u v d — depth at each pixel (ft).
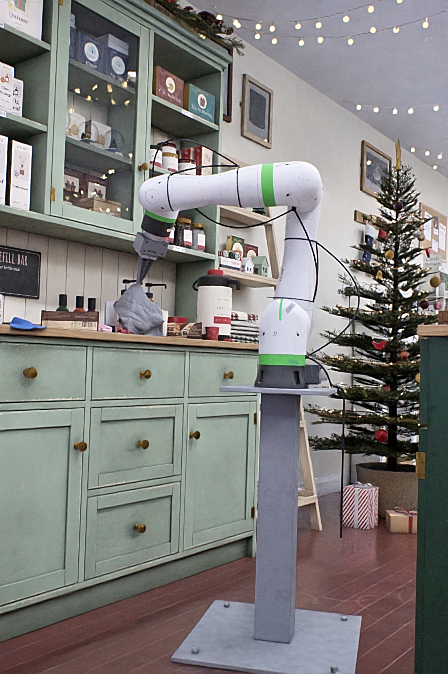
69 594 6.803
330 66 12.612
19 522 6.245
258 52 12.045
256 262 11.267
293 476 6.309
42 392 6.420
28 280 8.048
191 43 9.254
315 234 7.084
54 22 7.480
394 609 7.349
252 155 11.898
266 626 6.302
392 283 12.680
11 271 7.862
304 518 11.639
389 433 11.715
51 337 6.505
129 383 7.325
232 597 7.568
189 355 8.124
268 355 6.382
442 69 12.590
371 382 12.240
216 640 6.272
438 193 19.078
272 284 11.216
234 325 10.167
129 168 8.712
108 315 7.828
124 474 7.267
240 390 6.139
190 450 8.129
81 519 6.797
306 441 11.045
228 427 8.763
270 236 11.650
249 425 9.093
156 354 7.661
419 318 12.140
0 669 5.642
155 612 7.040
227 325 9.176
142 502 7.516
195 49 9.348
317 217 7.076
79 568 6.776
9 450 6.160
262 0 10.409
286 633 6.256
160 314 7.773
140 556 7.458
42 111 7.482
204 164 9.687
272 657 5.943
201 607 7.226
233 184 6.547
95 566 6.945
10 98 7.139
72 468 6.706
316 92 13.668
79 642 6.232
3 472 6.110
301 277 6.988
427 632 4.289
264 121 12.127
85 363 6.838
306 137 13.358
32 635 6.356
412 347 11.675
